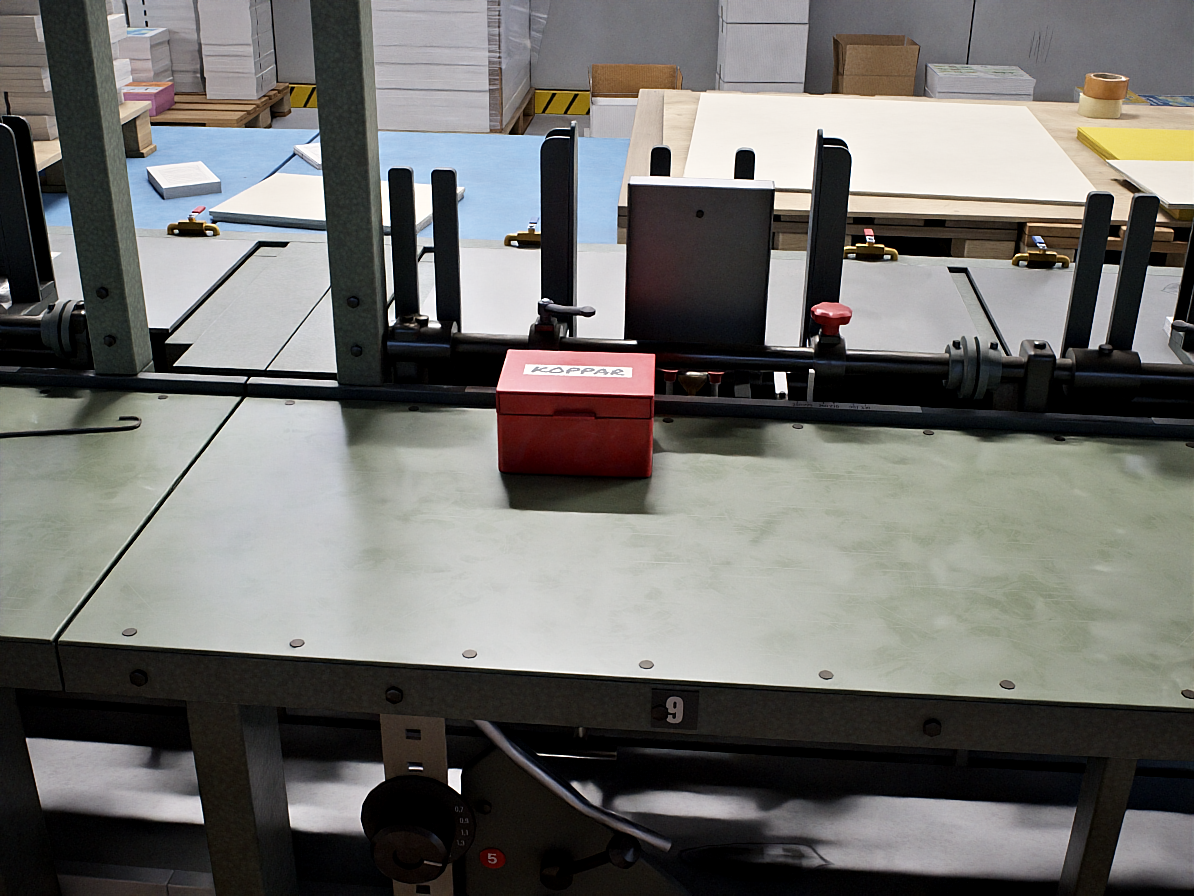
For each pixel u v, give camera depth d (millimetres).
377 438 1252
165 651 946
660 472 1196
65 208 3184
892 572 1047
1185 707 894
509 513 1126
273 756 1078
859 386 1839
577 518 1119
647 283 1359
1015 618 990
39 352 1627
